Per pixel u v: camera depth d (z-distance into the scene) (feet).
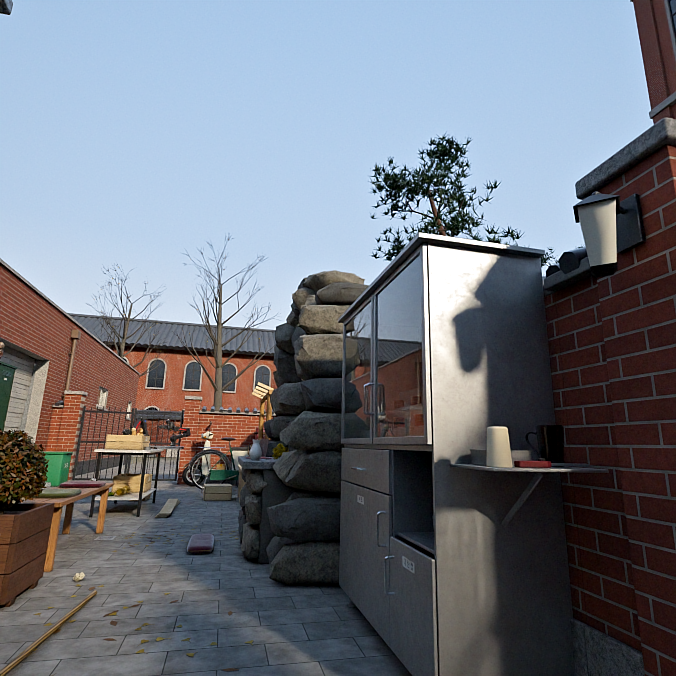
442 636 4.579
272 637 6.594
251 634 6.680
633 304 4.408
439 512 4.861
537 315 5.746
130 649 6.107
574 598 4.962
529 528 5.068
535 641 4.796
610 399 4.702
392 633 5.589
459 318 5.462
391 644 5.592
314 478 9.500
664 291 4.099
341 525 8.274
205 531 14.277
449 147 28.302
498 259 5.797
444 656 4.540
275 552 9.661
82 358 33.996
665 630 3.847
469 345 5.411
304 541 9.515
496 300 5.648
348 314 8.779
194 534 12.864
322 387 9.937
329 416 9.703
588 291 5.111
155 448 20.409
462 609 4.688
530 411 5.408
